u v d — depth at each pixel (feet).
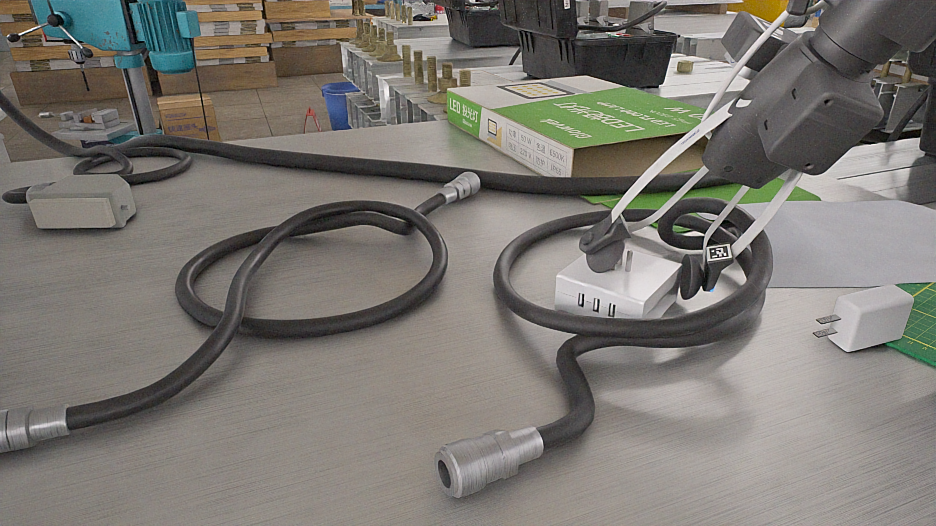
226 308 1.556
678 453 1.216
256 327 1.573
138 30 7.309
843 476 1.160
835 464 1.187
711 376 1.438
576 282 1.622
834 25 1.094
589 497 1.119
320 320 1.583
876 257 1.989
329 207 2.128
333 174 2.798
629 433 1.268
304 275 1.910
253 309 1.727
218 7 15.494
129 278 1.901
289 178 2.752
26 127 3.761
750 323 1.593
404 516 1.084
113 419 1.290
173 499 1.122
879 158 4.630
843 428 1.277
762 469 1.177
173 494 1.133
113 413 1.281
